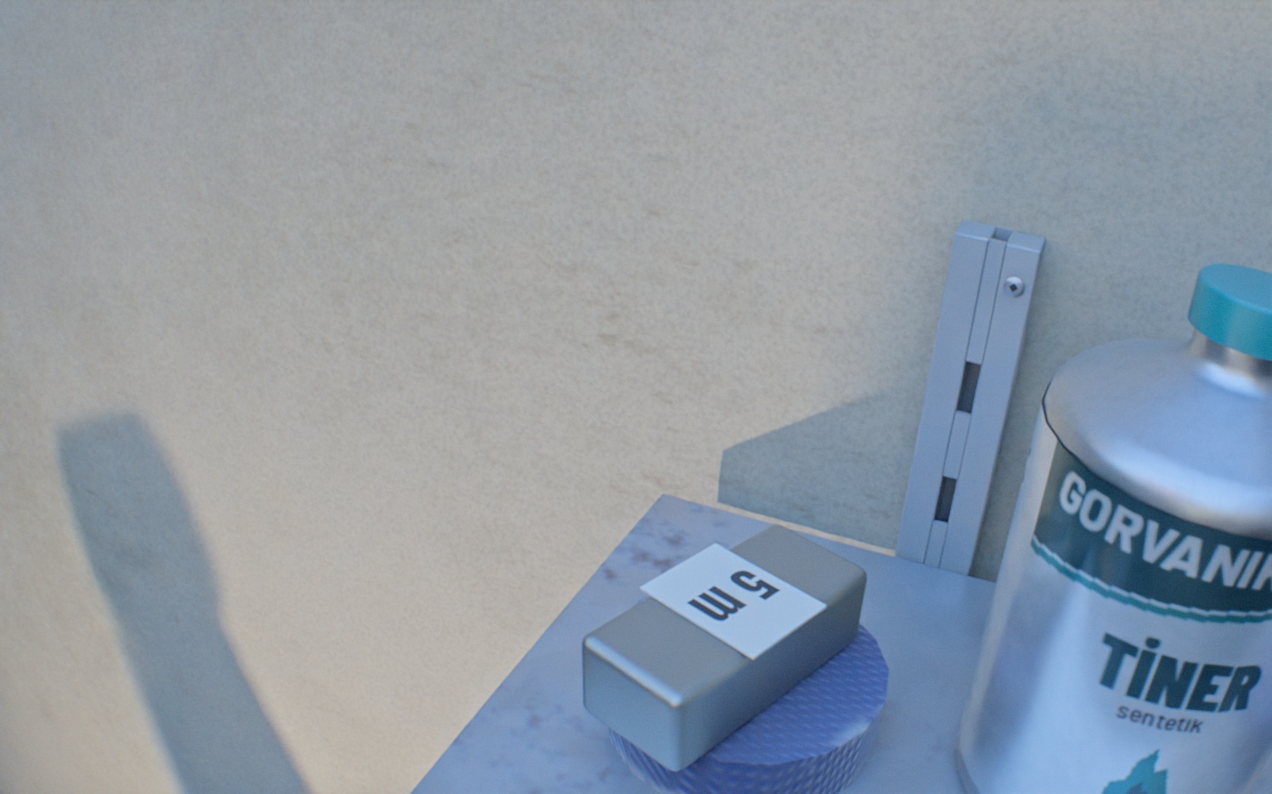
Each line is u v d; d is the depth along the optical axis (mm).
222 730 734
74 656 782
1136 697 272
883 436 462
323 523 585
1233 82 362
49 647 797
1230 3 349
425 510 555
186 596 669
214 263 527
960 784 338
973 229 392
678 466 496
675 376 476
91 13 480
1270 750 299
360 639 621
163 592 678
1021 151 395
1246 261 389
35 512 704
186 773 794
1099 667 274
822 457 474
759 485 489
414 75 446
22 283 592
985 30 378
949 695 377
